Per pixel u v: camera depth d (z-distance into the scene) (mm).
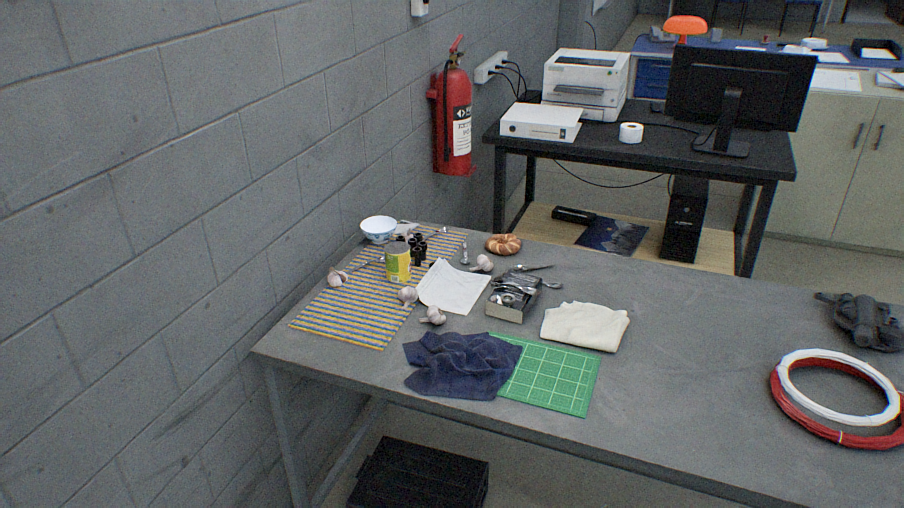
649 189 4319
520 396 1409
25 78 1022
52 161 1091
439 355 1433
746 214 3325
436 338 1559
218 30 1409
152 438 1443
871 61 4360
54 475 1211
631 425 1332
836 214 3487
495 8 3233
